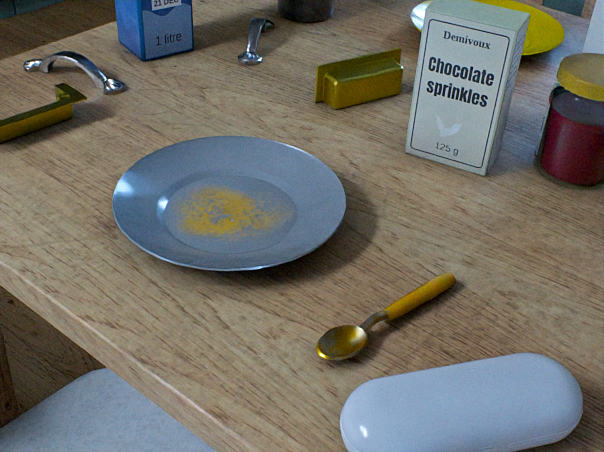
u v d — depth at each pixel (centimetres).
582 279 63.0
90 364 152.1
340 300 59.4
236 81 88.4
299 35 99.9
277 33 100.1
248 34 99.4
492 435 45.9
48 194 68.7
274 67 91.9
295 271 61.9
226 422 49.5
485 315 58.9
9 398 101.3
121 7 91.0
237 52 94.8
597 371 54.8
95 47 93.8
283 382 52.5
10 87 84.5
